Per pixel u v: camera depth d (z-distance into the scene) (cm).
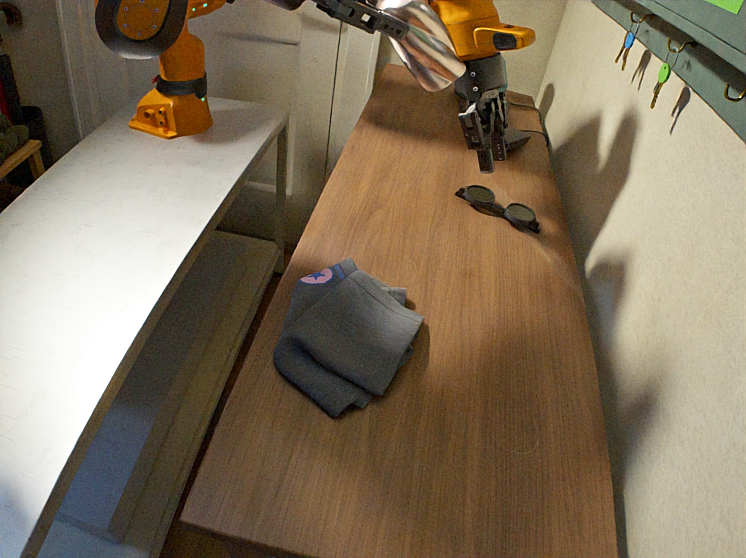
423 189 79.5
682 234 47.4
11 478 50.3
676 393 42.7
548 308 63.1
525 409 51.0
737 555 28.1
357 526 39.8
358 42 126.9
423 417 48.8
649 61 60.2
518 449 47.4
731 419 33.5
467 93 64.9
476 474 44.8
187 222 90.2
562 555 39.5
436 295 61.8
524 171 89.9
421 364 53.6
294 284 59.7
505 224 75.7
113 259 80.4
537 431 49.2
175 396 111.6
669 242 49.9
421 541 39.5
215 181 101.1
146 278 78.4
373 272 63.3
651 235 54.5
